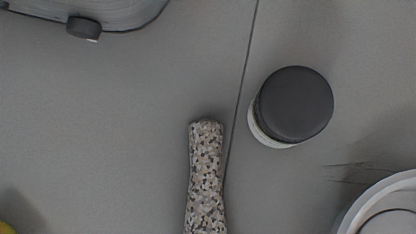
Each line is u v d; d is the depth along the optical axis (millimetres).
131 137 467
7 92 469
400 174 385
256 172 465
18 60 471
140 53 471
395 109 469
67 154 466
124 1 391
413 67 471
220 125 447
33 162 465
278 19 474
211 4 474
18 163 465
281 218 463
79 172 465
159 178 465
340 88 470
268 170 465
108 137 467
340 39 473
